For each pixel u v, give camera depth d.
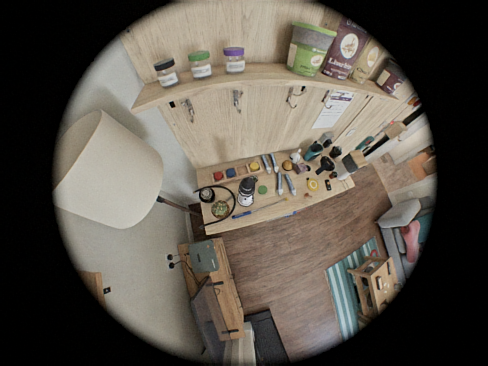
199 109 0.429
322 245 1.425
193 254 0.931
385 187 1.787
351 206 1.644
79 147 0.257
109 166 0.214
